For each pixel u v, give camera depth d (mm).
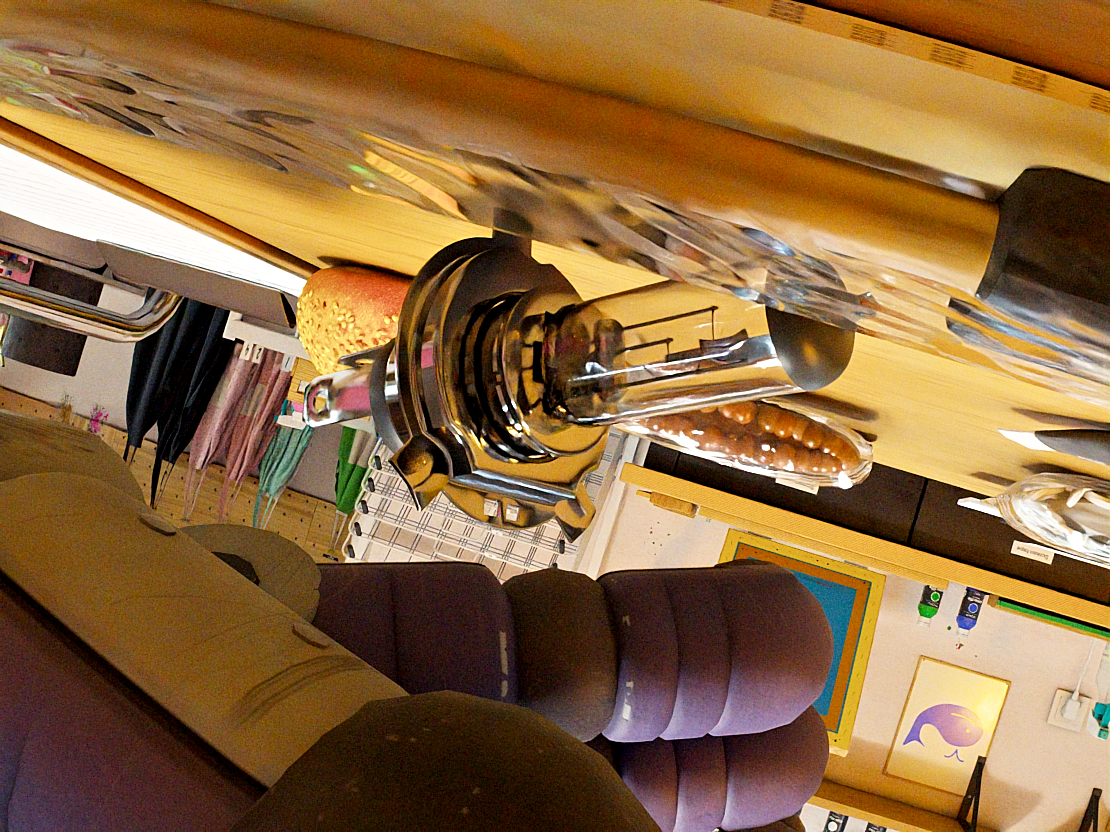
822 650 99
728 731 99
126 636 52
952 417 257
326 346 314
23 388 6365
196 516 6092
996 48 70
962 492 2014
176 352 6080
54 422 73
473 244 167
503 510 164
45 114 212
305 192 217
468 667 89
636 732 96
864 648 2371
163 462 6148
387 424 170
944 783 2590
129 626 53
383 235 245
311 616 88
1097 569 1966
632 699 94
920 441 334
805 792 109
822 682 100
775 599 99
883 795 2613
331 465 6039
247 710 50
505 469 158
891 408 276
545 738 52
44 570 54
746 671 96
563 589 96
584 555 2767
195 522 6091
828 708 2276
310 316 318
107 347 6300
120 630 53
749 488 2072
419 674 88
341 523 5965
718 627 96
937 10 67
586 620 94
